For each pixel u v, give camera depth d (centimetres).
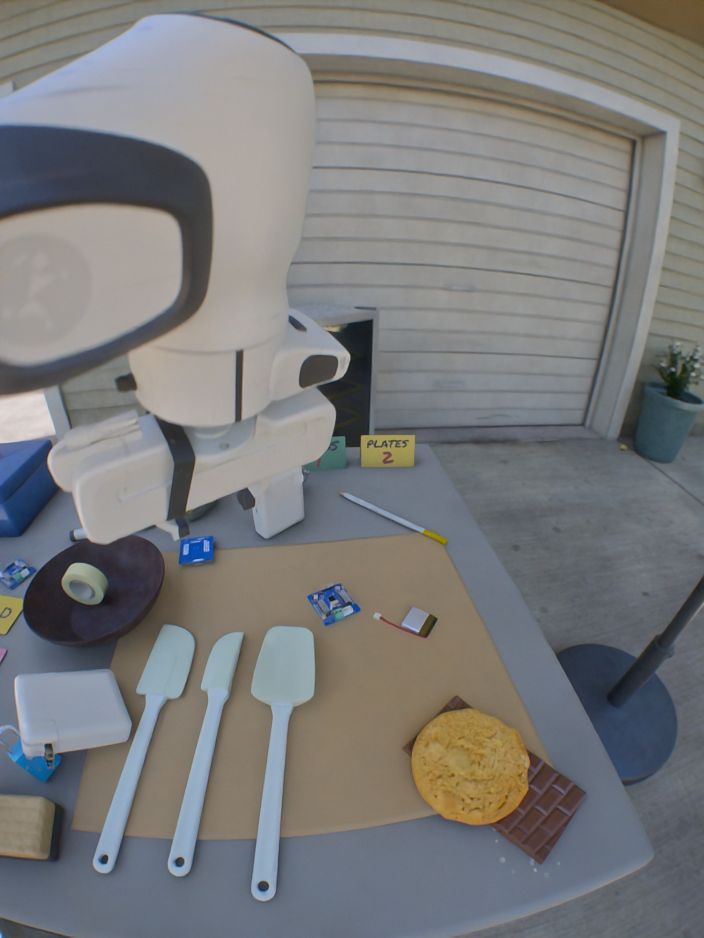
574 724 30.3
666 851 55.5
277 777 26.9
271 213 13.4
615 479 209.4
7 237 7.0
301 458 32.0
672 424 210.7
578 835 21.5
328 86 153.7
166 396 18.3
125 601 43.2
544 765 26.8
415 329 229.6
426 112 164.3
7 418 295.6
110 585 45.3
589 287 222.4
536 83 137.7
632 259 205.0
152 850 21.0
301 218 15.3
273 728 30.7
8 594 42.2
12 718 28.2
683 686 95.2
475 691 34.6
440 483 68.1
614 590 135.6
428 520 58.9
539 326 234.5
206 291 13.8
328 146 171.2
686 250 189.3
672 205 174.5
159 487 24.0
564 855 20.3
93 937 14.3
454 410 260.4
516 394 258.6
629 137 166.1
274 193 12.8
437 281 215.2
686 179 164.8
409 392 250.6
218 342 16.5
